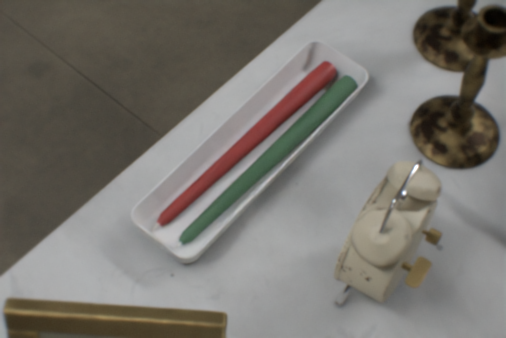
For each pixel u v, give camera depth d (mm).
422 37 1086
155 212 957
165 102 1954
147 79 1982
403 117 1038
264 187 959
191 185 964
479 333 911
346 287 906
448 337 908
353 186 990
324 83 1036
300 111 1034
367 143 1018
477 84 950
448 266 947
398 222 815
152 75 1988
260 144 1009
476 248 959
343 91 1025
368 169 1001
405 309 921
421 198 835
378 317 915
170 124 1927
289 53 1077
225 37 2049
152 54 2016
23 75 1974
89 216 958
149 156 998
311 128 1005
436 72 1072
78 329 697
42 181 1845
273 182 988
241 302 917
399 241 812
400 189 802
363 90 1054
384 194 850
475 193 992
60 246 940
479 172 1005
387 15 1112
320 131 1005
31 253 936
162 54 2017
